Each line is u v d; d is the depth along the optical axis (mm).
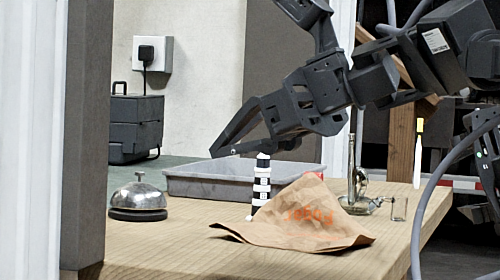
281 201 1281
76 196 966
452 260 6131
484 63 667
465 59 693
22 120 893
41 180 937
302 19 811
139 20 2354
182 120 2333
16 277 902
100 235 1018
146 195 1312
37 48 914
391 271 1100
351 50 2335
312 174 1272
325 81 816
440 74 743
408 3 7311
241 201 1542
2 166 866
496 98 6700
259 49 2037
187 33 2318
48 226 957
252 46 2041
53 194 960
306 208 1252
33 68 901
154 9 2341
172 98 2338
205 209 1456
